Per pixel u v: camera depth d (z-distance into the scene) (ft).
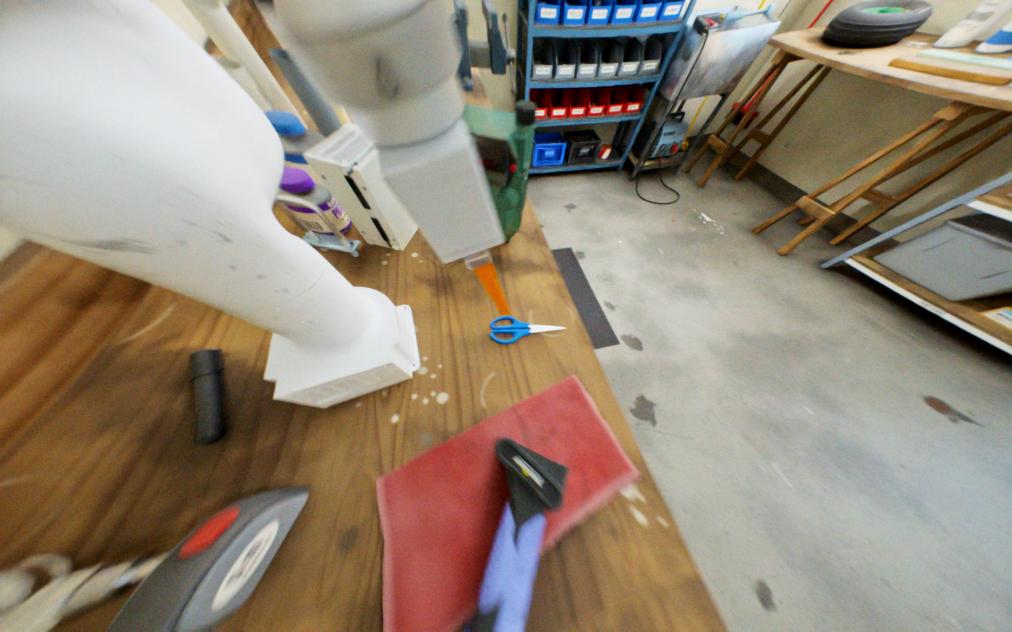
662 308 5.278
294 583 0.853
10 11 0.566
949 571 3.572
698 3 6.471
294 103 2.378
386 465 0.995
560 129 7.517
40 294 1.097
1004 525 3.890
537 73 5.760
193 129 0.569
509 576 0.769
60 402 1.083
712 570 3.222
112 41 0.577
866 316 5.528
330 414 1.078
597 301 5.225
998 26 5.528
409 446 1.030
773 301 5.601
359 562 0.872
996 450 4.362
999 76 4.571
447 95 0.443
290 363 0.940
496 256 1.670
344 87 0.388
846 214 6.795
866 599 3.327
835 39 5.749
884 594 3.374
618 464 1.049
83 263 1.190
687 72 6.050
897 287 5.519
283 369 0.928
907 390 4.728
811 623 3.160
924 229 6.053
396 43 0.362
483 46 2.925
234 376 1.142
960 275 5.178
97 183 0.470
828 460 4.006
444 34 0.402
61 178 0.457
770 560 3.347
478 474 0.989
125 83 0.541
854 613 3.256
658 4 5.596
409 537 0.894
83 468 0.989
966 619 3.394
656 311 5.221
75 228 0.485
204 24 1.736
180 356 1.177
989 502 4.001
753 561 3.318
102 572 0.767
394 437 1.044
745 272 6.041
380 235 1.537
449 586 0.849
